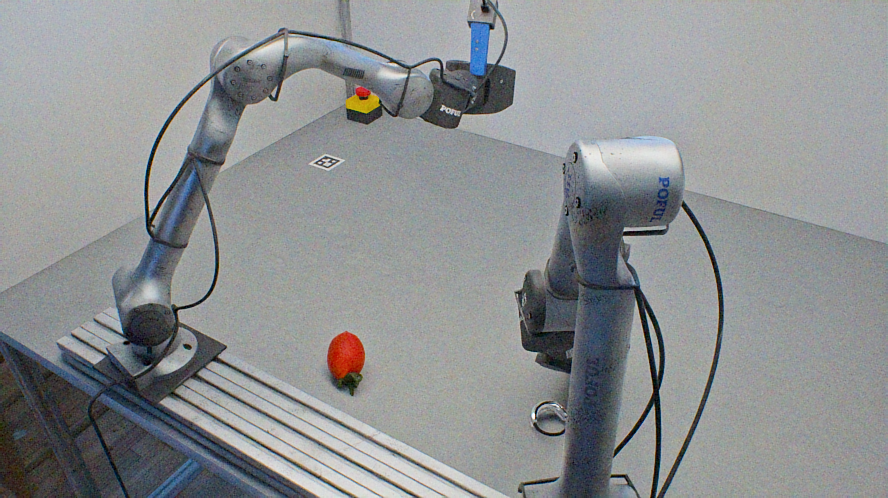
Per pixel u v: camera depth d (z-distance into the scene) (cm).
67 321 110.0
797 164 131.9
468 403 96.4
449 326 109.8
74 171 120.7
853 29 115.7
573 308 66.0
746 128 133.6
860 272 122.9
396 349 105.3
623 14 135.0
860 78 118.9
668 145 47.3
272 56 78.7
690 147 141.6
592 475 59.0
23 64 107.3
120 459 197.1
